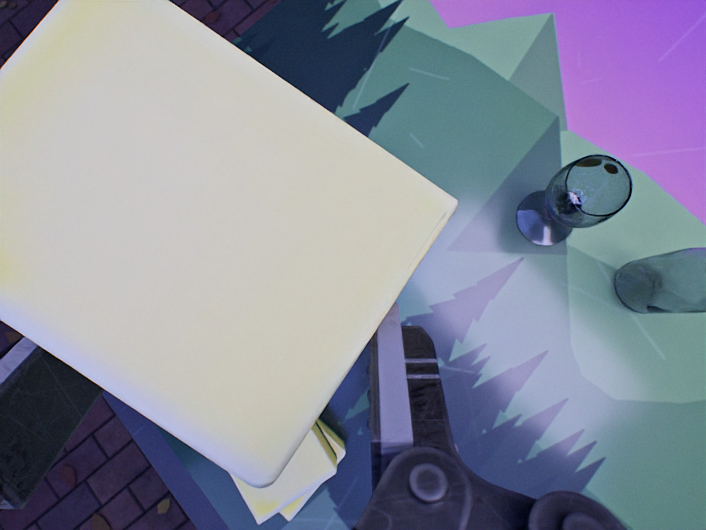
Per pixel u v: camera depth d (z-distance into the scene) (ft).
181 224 0.251
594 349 1.403
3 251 0.243
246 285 0.252
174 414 0.243
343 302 0.256
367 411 1.435
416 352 0.269
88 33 0.258
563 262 1.443
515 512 0.183
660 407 1.367
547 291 1.436
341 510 1.404
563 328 1.418
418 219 0.264
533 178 1.485
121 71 0.257
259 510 1.230
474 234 1.477
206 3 4.865
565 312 1.424
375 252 0.260
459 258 1.472
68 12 0.258
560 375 1.401
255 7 4.808
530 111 1.514
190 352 0.246
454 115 1.533
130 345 0.244
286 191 0.258
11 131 0.249
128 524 4.247
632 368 1.387
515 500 0.188
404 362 0.245
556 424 1.384
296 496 1.226
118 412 1.509
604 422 1.374
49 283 0.243
